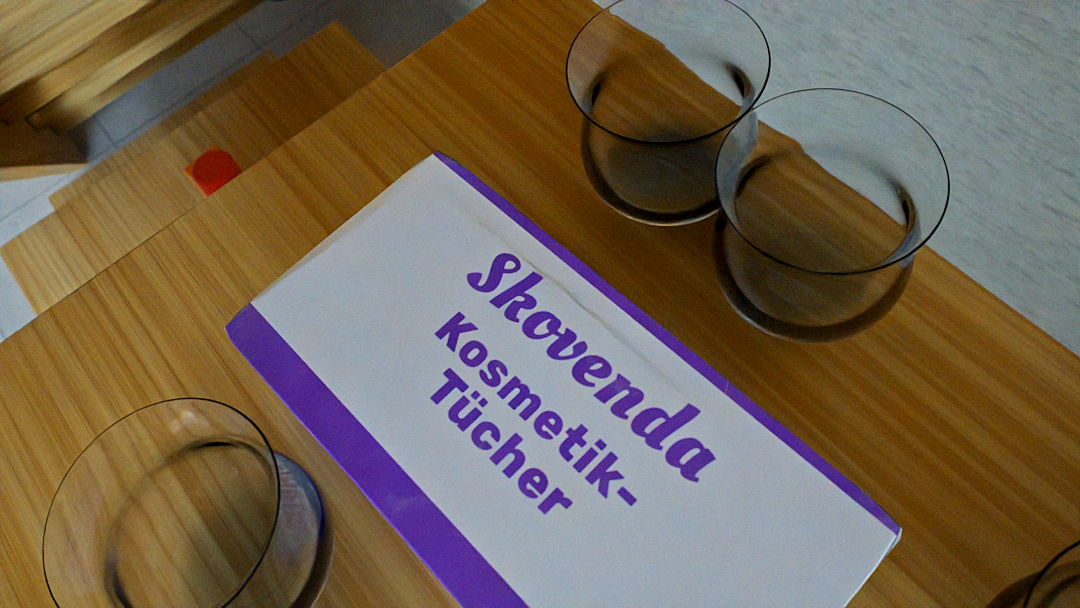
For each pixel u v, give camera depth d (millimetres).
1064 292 1033
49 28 1038
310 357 331
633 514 286
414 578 357
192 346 425
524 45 490
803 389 372
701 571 274
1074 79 839
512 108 469
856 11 1013
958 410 358
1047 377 360
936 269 390
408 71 493
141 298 443
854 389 369
